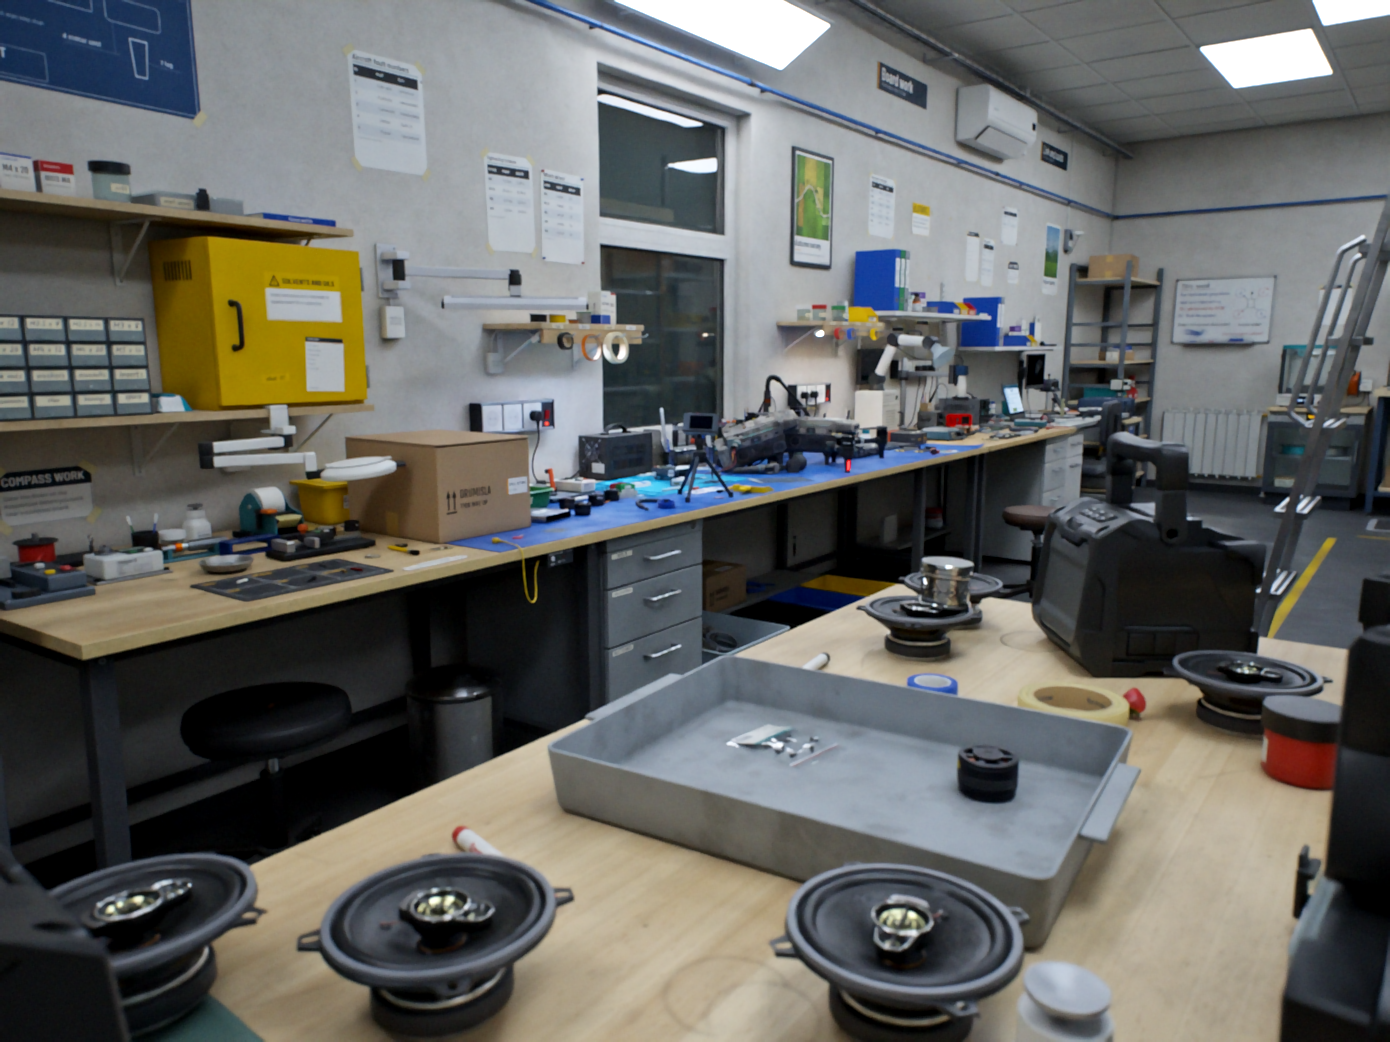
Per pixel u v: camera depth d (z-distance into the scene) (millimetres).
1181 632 1175
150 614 1849
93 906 614
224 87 2571
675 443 3999
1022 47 5988
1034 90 7000
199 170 2540
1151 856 775
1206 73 6632
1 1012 347
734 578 4144
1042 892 638
